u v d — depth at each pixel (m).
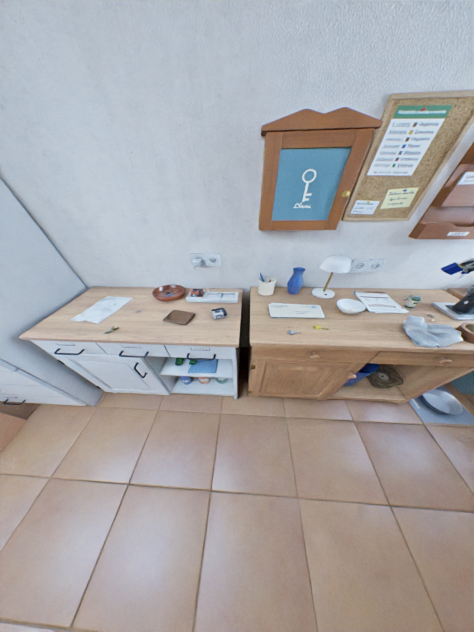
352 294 0.979
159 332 0.779
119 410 1.236
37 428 1.152
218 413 1.212
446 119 0.561
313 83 0.530
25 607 0.664
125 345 0.788
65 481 0.944
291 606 0.658
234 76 0.529
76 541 0.785
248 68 0.517
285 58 0.502
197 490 0.911
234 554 0.751
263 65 0.512
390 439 1.074
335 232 0.835
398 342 0.687
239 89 0.546
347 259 0.805
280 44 0.486
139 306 0.947
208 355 0.810
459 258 0.892
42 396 1.081
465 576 0.702
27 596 0.681
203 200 0.770
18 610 0.659
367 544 0.767
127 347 0.797
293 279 0.919
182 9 0.458
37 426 1.162
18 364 0.824
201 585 0.695
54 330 0.800
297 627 0.626
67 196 0.788
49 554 0.758
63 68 0.536
